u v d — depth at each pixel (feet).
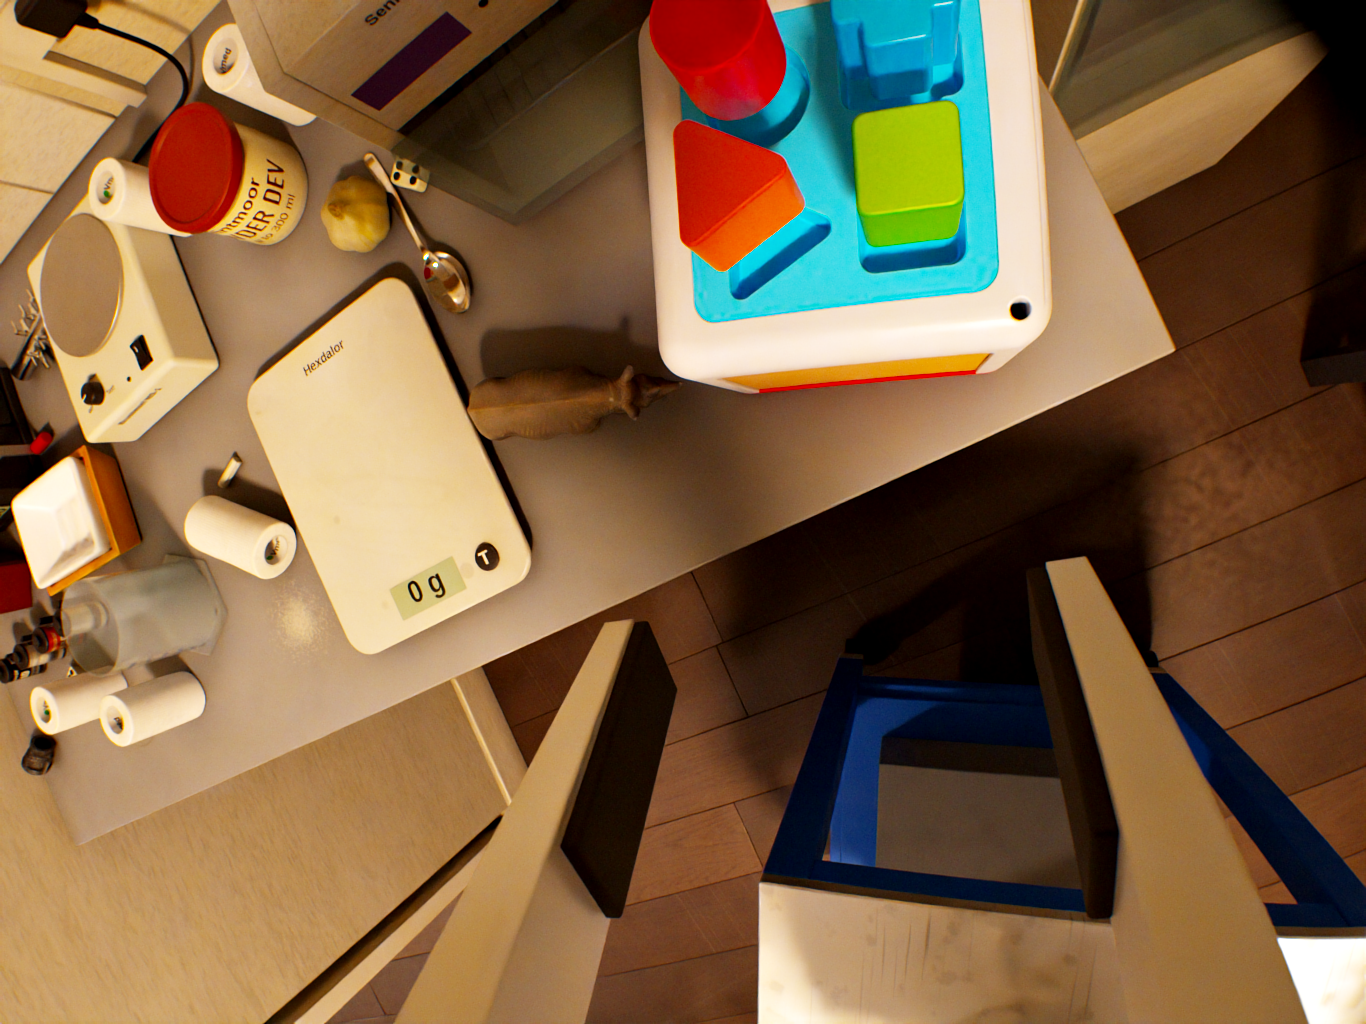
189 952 2.844
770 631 4.405
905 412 1.362
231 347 1.909
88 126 1.911
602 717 0.272
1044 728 3.285
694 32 0.693
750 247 0.812
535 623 1.714
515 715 5.141
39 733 2.539
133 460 2.114
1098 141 2.089
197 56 1.809
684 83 0.743
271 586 1.988
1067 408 3.660
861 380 1.321
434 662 1.835
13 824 2.478
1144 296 1.189
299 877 3.419
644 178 1.460
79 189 2.041
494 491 1.629
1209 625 3.568
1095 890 0.185
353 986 3.419
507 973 0.199
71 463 1.986
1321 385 3.105
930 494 3.968
